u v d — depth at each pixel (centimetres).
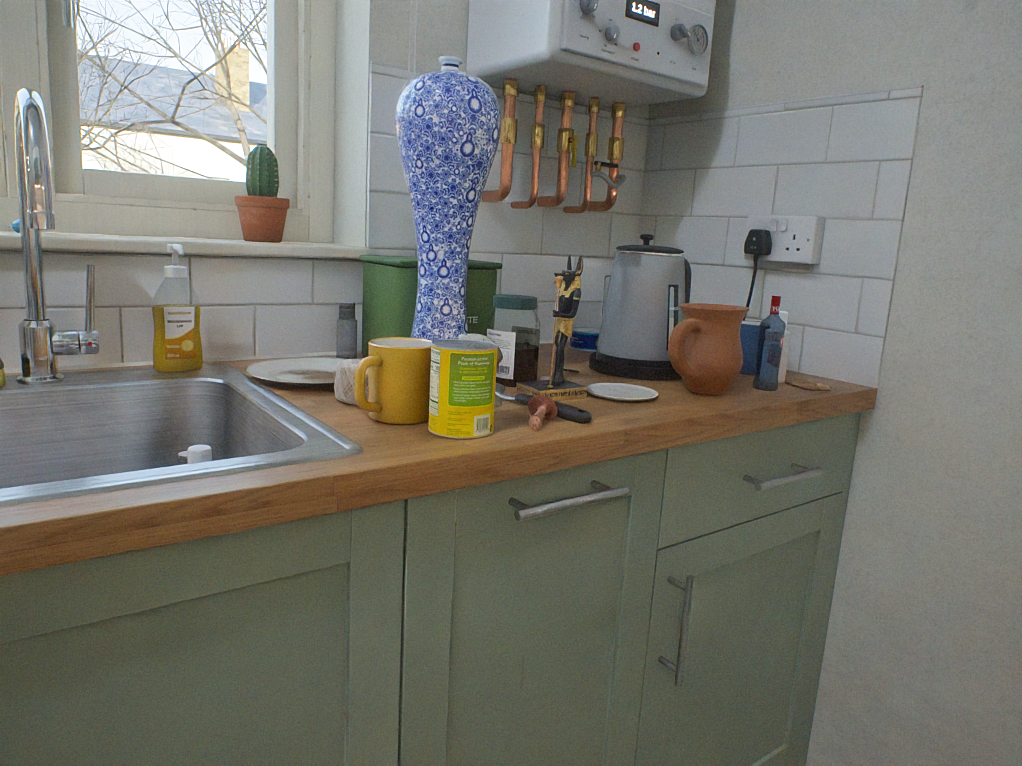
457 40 132.4
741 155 144.4
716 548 109.0
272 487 62.9
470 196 98.3
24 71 106.3
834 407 118.3
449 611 80.0
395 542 74.0
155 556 60.0
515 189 145.2
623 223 164.8
